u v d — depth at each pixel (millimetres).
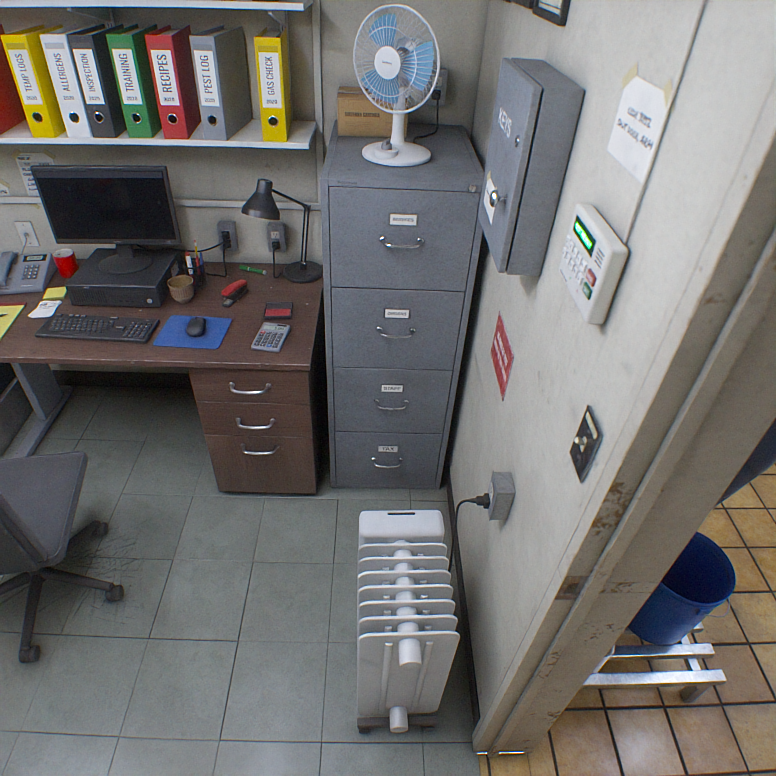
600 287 767
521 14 1308
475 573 1702
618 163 776
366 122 1746
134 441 2463
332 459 2199
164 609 1864
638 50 714
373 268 1641
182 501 2221
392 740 1587
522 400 1244
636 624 1636
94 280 1953
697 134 581
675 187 625
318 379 2204
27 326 1878
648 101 687
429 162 1602
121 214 1909
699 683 1562
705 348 596
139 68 1575
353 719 1627
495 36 1596
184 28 1648
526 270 1120
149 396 2700
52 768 1474
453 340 1819
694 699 1684
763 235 507
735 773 1539
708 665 1789
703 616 1511
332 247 1594
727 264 527
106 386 2740
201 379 1840
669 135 638
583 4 909
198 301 2047
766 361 608
